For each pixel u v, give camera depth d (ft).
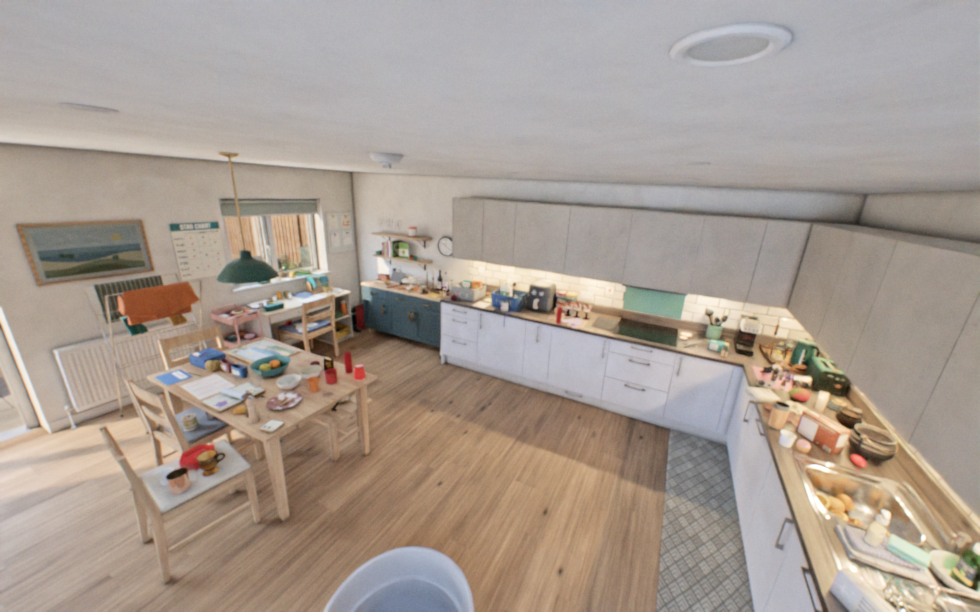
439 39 1.034
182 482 6.460
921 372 4.400
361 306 18.188
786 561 5.294
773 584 5.566
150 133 4.270
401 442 10.238
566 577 6.898
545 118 2.068
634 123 2.065
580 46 1.026
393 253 16.340
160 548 6.238
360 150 4.972
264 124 2.966
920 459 5.874
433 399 12.378
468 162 6.153
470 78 1.388
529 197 13.479
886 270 5.541
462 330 13.945
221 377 8.690
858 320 6.051
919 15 0.764
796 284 9.362
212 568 6.702
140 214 10.673
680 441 10.921
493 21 0.903
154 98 2.137
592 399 12.467
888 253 5.578
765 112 1.648
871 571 4.427
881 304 5.495
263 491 8.396
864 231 7.015
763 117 1.745
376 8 0.870
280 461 7.348
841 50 0.955
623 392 11.673
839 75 1.136
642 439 10.947
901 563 4.422
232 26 1.026
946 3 0.715
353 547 7.233
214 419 8.485
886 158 2.876
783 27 0.848
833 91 1.295
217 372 8.897
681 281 10.728
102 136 5.100
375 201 16.812
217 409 7.408
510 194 13.782
